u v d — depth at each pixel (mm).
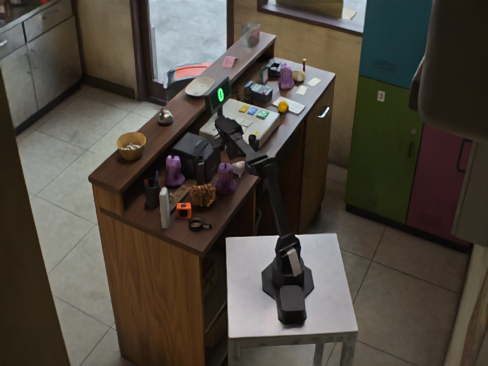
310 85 3371
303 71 3489
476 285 1834
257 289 2213
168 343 2796
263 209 3622
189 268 2434
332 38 3939
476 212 1778
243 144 2258
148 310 2744
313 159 3493
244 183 2678
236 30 4289
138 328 2869
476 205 1767
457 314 3028
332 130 4292
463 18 716
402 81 3332
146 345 2909
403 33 3192
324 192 3940
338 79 4067
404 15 3140
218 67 3237
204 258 2833
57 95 4969
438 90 780
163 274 2545
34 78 4659
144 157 2591
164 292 2607
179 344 2752
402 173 3622
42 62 4697
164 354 2864
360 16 6600
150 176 2712
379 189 3764
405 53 3242
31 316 1224
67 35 4890
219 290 2848
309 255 2351
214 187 2654
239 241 2410
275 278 2185
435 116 800
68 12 4826
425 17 3085
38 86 4726
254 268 2295
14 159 1070
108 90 5242
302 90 3324
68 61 4988
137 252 2565
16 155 1072
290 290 2134
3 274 1114
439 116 797
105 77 5200
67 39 4903
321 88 3347
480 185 1728
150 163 2595
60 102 5099
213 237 2409
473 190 1748
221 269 2955
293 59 4170
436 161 3463
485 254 1789
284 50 4171
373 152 3656
